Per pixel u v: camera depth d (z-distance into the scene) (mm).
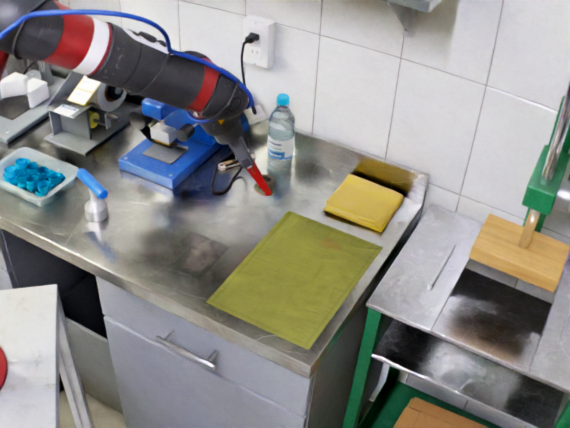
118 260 1518
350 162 1702
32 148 1841
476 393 1414
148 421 1902
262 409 1528
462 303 1400
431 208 1624
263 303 1421
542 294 1623
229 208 1643
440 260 1494
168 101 1116
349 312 1403
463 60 1385
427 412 1942
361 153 1668
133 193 1688
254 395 1512
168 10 1745
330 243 1550
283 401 1462
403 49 1451
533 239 1334
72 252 1538
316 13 1517
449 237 1549
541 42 1255
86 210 1597
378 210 1615
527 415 1366
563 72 1264
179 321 1497
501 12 1269
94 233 1583
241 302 1424
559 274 1260
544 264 1281
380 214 1601
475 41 1341
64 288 2090
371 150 1669
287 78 1677
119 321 1645
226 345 1452
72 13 888
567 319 1345
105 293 1602
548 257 1295
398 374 2066
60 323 1535
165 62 1058
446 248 1522
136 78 1047
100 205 1595
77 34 962
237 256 1523
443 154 1558
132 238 1569
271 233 1576
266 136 1803
